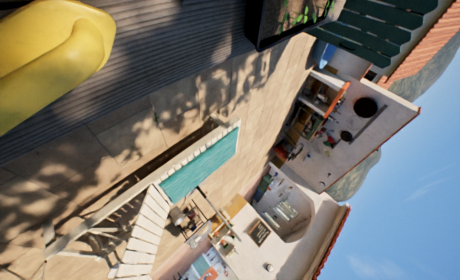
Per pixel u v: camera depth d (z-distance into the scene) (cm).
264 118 321.6
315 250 471.7
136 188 128.7
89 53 11.3
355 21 153.5
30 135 16.9
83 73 11.3
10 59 10.9
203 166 171.8
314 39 272.2
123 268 100.6
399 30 132.4
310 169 562.4
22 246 107.8
